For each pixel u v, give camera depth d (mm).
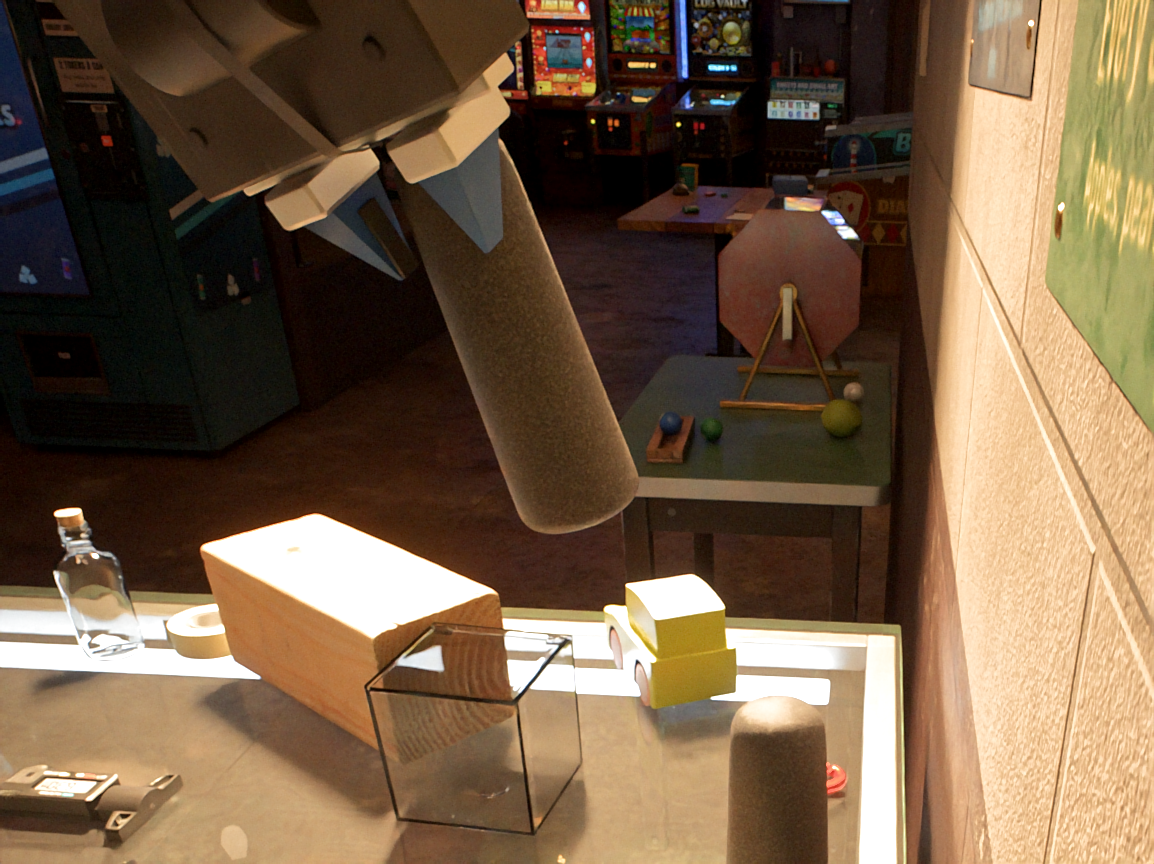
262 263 4555
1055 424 351
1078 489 307
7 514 3803
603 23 11603
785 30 11060
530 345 411
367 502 3998
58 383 4208
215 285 4240
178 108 365
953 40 1018
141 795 637
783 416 2152
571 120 11634
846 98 10954
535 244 404
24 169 3824
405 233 5865
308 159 362
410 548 3639
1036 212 417
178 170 3984
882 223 7587
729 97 11675
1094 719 272
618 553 3650
